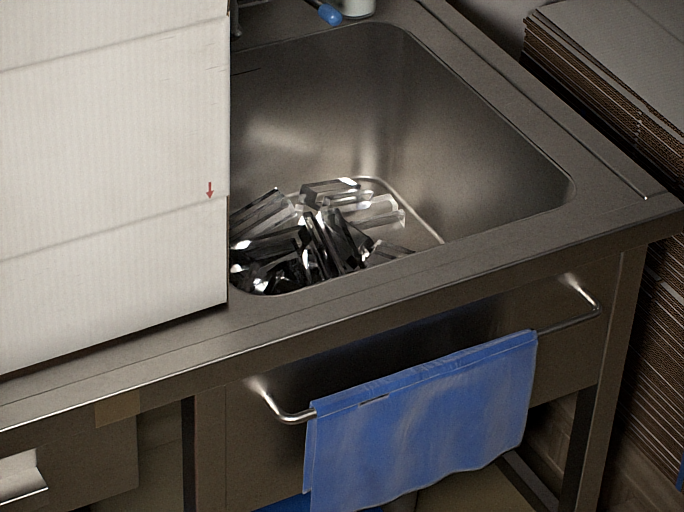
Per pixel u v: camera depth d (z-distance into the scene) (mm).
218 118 1630
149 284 1707
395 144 2356
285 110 2284
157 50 1546
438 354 1932
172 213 1669
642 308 2439
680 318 2357
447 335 1920
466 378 1901
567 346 2048
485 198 2179
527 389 1969
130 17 1505
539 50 2513
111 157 1589
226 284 1773
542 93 2139
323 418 1815
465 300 1852
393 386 1847
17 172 1543
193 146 1634
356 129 2365
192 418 1790
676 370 2404
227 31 1575
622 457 2558
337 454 1862
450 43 2235
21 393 1663
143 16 1512
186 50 1563
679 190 2285
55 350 1692
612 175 2008
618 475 2548
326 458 1857
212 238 1717
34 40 1467
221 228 1715
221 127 1638
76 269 1646
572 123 2087
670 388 2429
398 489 1955
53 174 1566
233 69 2204
